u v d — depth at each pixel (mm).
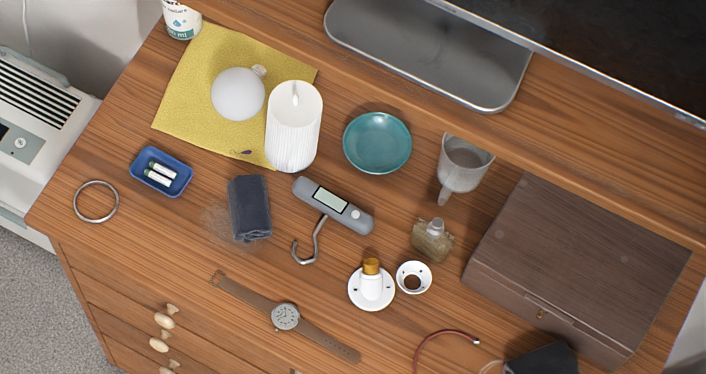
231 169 1744
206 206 1724
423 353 1642
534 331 1650
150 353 2197
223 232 1709
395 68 1290
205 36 1819
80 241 1708
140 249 1702
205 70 1800
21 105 2208
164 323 1768
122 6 2077
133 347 2232
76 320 2563
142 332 2073
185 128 1765
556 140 1269
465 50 1296
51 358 2535
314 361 1640
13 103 2210
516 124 1276
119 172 1745
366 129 1756
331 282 1680
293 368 1655
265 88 1788
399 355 1641
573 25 1175
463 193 1725
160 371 2131
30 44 2462
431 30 1305
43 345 2545
